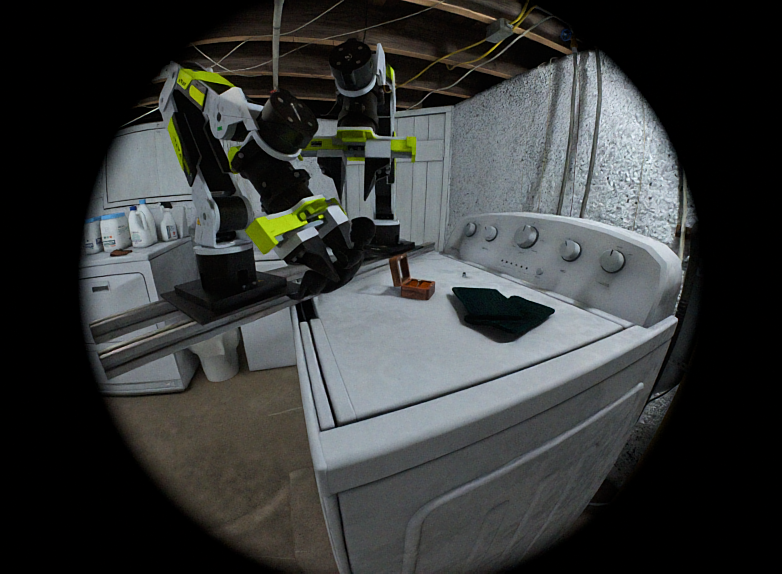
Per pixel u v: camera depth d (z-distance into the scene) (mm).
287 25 956
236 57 1229
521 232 675
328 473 204
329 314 467
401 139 409
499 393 282
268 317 1776
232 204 404
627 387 415
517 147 1388
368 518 245
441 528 309
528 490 377
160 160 1963
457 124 1884
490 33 879
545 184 1258
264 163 314
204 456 1187
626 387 412
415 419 249
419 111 2012
